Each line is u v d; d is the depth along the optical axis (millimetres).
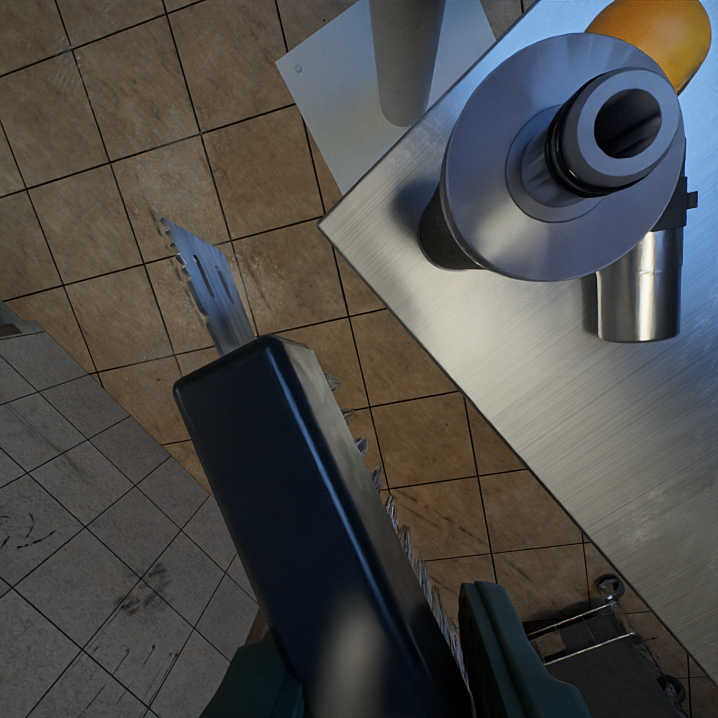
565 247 112
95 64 1113
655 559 349
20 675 751
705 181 274
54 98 1148
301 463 68
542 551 1338
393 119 1018
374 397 1268
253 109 1097
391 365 1235
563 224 111
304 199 1141
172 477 1343
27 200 1232
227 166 1142
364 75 1035
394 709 64
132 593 1002
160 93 1113
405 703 64
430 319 318
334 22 1013
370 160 1084
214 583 1201
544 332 311
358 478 80
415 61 724
